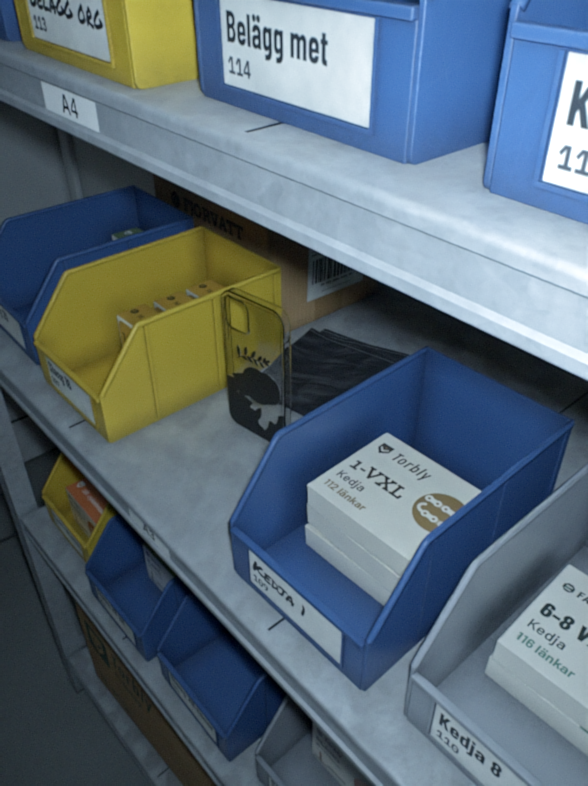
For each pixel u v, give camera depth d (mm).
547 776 458
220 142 325
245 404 726
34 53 464
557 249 223
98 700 1331
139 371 712
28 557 1245
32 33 455
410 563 464
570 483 503
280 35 311
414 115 273
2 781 1328
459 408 647
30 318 808
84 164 1638
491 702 498
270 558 535
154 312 812
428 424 688
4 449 1082
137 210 999
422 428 697
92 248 819
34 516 1166
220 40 344
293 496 603
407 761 469
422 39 257
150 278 850
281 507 598
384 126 287
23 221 903
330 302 928
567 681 464
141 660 953
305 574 589
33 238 922
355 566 569
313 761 840
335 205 287
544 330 235
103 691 1345
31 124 1620
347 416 605
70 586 1061
